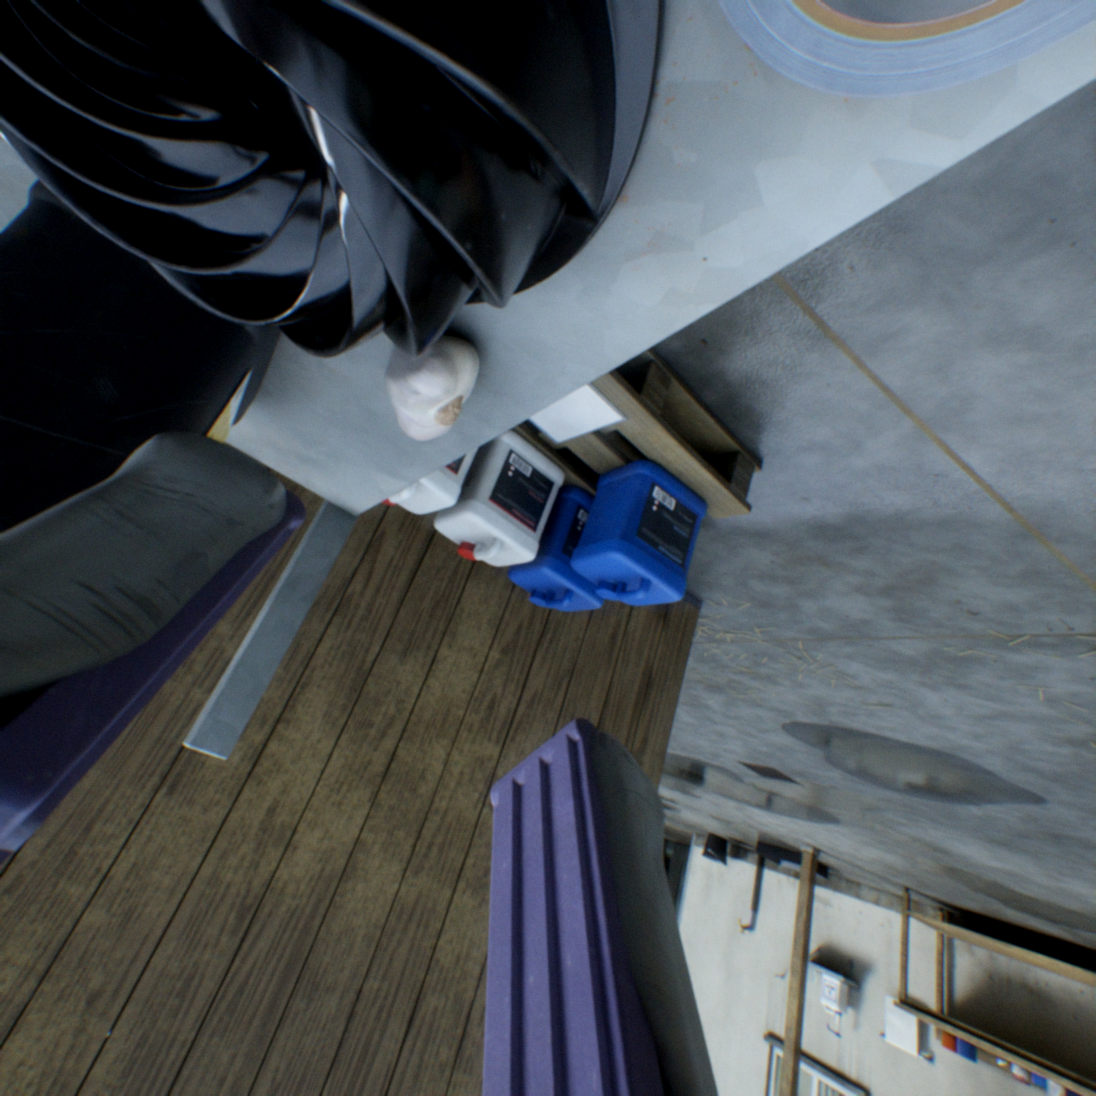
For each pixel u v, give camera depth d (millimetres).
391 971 1629
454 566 1899
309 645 1640
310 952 1541
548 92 207
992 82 215
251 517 55
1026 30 167
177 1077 1390
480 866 1789
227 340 397
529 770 75
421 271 235
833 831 5266
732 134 248
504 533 1535
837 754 3503
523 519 1578
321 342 299
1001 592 1771
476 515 1498
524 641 1989
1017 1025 5729
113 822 1386
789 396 1404
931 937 6370
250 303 292
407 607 1797
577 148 230
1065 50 205
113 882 1375
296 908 1537
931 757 3031
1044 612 1788
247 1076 1449
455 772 1795
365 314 259
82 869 1352
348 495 680
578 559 1507
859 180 248
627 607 2239
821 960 6946
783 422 1476
